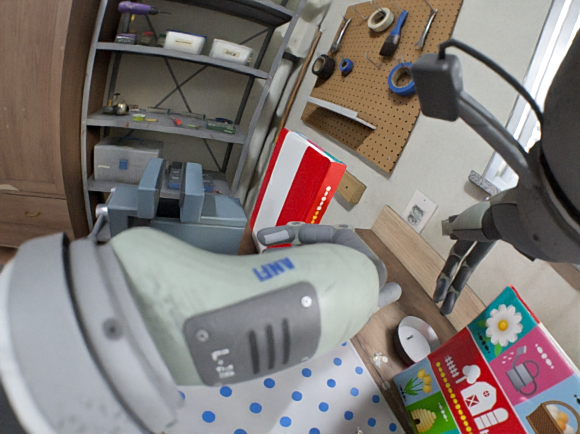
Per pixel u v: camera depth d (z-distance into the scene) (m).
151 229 0.056
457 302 0.380
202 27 0.912
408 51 0.499
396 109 0.567
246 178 1.552
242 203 1.675
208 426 0.133
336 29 0.850
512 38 0.230
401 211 0.576
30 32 0.266
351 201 0.711
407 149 0.562
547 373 0.071
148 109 1.019
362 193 0.709
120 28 0.699
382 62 0.598
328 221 0.858
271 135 1.413
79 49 0.462
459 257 0.182
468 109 0.058
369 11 0.619
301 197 0.268
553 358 0.072
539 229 0.052
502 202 0.088
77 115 0.654
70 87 0.514
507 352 0.114
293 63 1.204
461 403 0.132
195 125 1.048
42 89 0.409
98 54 0.629
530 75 0.228
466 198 0.406
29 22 0.245
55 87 0.435
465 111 0.060
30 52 0.305
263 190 0.383
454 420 0.127
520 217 0.069
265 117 1.335
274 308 0.057
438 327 0.360
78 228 0.872
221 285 0.054
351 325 0.076
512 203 0.077
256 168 1.591
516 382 0.092
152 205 0.214
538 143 0.056
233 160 1.551
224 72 1.151
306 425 0.161
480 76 0.333
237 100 1.299
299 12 0.756
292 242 0.168
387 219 0.595
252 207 1.589
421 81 0.063
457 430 0.118
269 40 1.095
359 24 0.679
